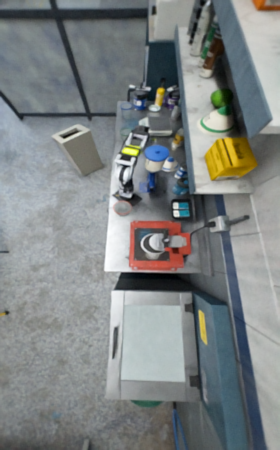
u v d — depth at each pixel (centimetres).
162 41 95.8
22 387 139.1
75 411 133.7
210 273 74.8
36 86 193.2
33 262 173.1
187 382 66.0
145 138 64.0
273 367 42.9
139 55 160.6
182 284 94.6
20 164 214.6
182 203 95.9
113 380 66.5
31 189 202.1
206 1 62.5
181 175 97.7
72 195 198.8
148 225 84.2
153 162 62.2
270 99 25.7
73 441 127.9
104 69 173.6
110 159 215.7
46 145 224.5
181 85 67.8
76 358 145.3
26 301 160.9
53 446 127.1
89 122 237.6
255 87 25.6
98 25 139.6
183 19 87.3
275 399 42.1
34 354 146.6
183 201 96.8
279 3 33.2
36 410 134.1
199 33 66.1
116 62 166.9
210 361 58.5
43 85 191.9
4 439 128.7
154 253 76.4
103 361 144.4
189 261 86.2
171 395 64.8
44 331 152.4
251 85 26.5
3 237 182.4
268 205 45.9
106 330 152.1
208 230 81.7
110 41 150.2
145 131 66.9
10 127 236.0
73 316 156.2
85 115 232.1
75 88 194.8
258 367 47.8
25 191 201.3
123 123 118.5
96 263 172.1
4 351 147.6
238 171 46.7
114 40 149.4
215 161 48.7
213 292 75.0
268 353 44.6
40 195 199.2
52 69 174.6
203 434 80.9
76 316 156.1
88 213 190.8
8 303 160.5
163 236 53.9
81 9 129.5
